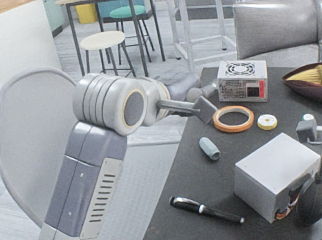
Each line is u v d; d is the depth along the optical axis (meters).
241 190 0.530
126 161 1.150
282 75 0.849
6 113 0.878
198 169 0.637
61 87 1.092
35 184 0.879
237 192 0.544
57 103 1.069
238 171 0.523
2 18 2.596
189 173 0.635
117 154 0.413
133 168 1.122
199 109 0.387
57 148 1.014
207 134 0.723
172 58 3.027
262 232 0.462
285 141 0.531
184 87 0.510
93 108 0.405
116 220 0.950
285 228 0.449
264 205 0.476
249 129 0.695
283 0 1.566
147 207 0.962
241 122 0.724
